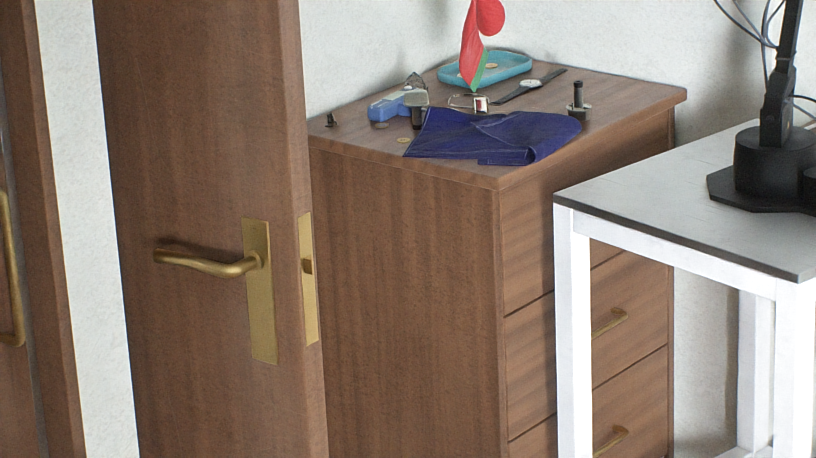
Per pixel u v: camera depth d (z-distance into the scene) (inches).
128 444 100.25
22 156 92.88
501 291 133.91
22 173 93.27
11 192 93.67
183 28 95.24
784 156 124.51
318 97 143.08
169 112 97.59
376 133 138.71
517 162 132.00
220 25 93.76
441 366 138.60
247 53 93.31
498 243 132.56
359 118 141.74
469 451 139.47
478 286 134.20
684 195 127.43
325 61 142.86
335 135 138.69
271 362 98.67
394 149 135.62
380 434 144.44
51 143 92.54
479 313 134.90
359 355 143.26
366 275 140.36
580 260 129.70
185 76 96.17
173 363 103.21
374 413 144.15
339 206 139.90
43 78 91.42
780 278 116.67
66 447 97.76
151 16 96.24
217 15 93.68
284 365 98.43
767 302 143.58
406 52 149.39
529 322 137.10
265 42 92.43
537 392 139.55
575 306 130.49
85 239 95.31
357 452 146.52
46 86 91.63
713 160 132.92
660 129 144.61
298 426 99.21
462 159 133.30
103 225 96.00
